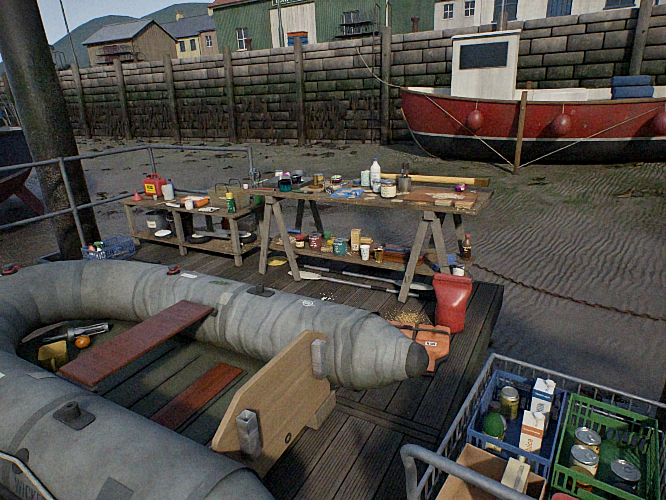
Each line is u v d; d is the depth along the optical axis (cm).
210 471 110.7
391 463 186.1
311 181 361.9
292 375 156.1
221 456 120.6
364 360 171.2
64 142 421.9
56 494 115.8
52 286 232.8
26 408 137.0
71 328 233.4
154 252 454.5
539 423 131.1
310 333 163.8
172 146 468.6
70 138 428.7
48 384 148.9
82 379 156.6
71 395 142.6
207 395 186.1
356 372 172.6
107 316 246.5
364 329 176.0
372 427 206.0
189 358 215.0
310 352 165.9
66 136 423.4
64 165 409.3
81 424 127.7
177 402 182.7
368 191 327.3
